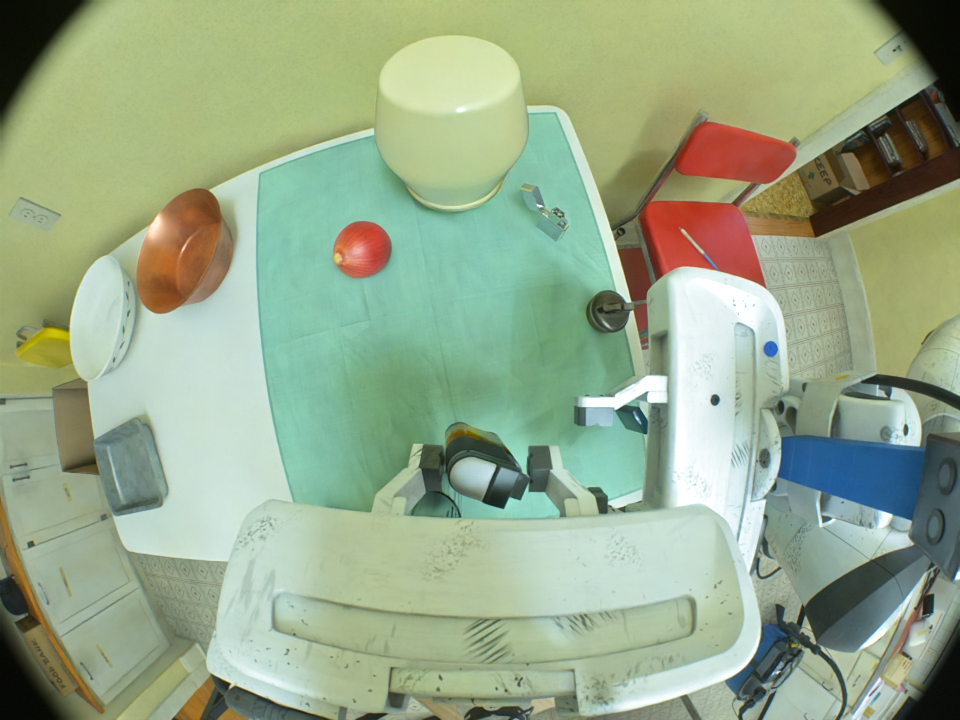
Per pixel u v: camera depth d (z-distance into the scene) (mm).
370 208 424
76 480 830
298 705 64
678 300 149
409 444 422
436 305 426
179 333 409
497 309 429
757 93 365
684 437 147
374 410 421
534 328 430
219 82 243
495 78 217
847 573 108
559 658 77
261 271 416
